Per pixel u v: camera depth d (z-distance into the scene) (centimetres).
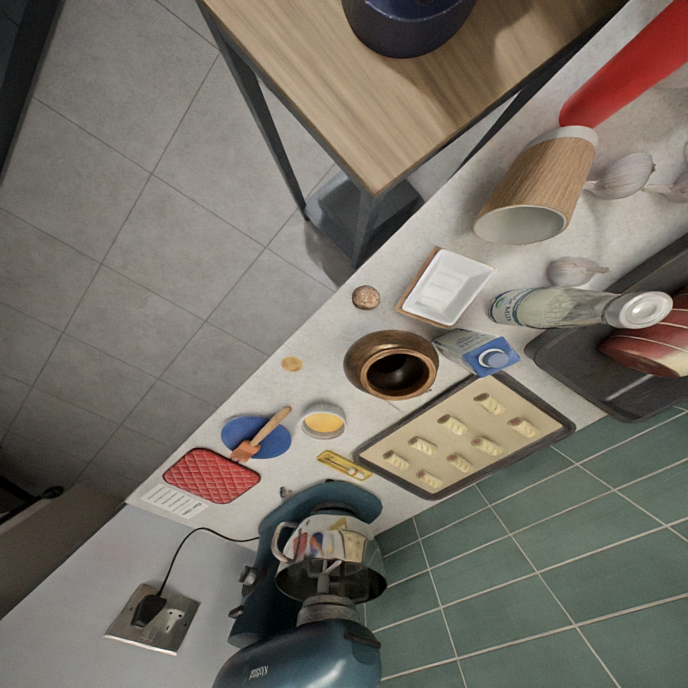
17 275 125.1
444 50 31.0
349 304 39.6
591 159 25.7
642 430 41.1
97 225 114.2
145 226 113.8
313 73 32.3
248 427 50.2
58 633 41.5
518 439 49.4
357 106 33.5
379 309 39.8
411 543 55.6
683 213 33.1
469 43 30.7
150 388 151.4
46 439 172.1
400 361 43.0
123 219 112.8
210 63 90.4
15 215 113.6
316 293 124.0
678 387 39.2
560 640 31.0
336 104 33.5
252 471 55.2
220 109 95.7
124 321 133.6
